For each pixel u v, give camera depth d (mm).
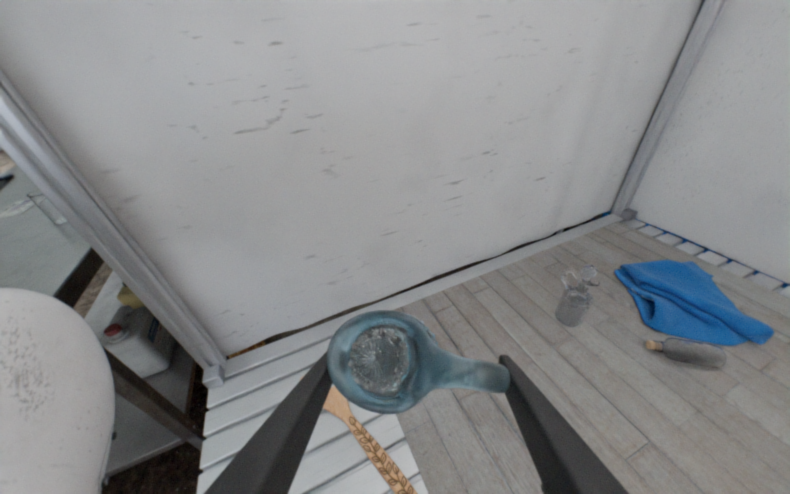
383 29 389
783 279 634
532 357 527
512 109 546
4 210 958
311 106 405
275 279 531
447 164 556
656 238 791
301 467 415
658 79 684
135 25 298
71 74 296
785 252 620
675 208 781
